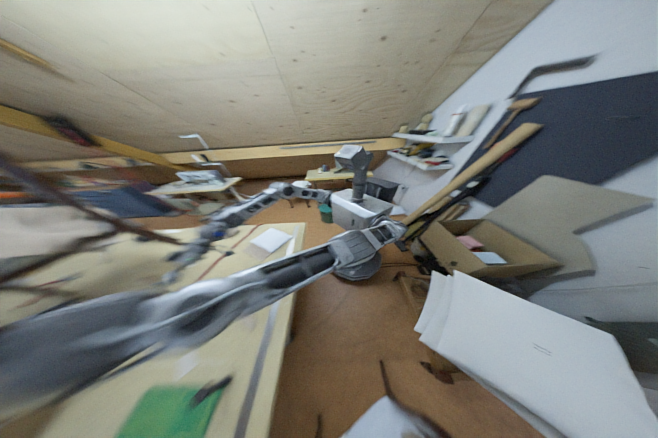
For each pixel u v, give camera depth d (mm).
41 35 689
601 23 561
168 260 347
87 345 99
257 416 342
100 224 468
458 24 737
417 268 1369
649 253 512
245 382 390
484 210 1054
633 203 509
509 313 538
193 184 2028
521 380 408
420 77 1042
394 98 1239
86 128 1418
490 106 957
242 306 151
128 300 122
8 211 411
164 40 736
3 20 631
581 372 408
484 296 598
